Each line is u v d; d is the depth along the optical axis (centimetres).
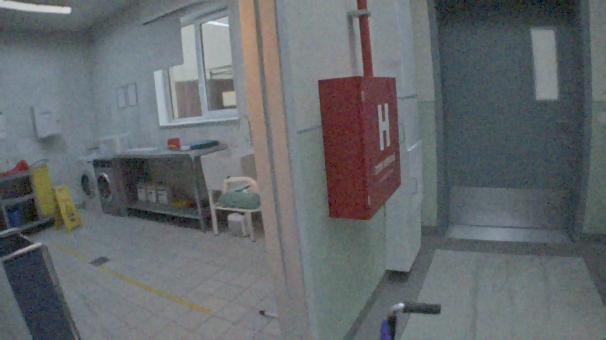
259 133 128.7
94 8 397.8
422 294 225.1
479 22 276.8
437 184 300.7
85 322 207.1
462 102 302.6
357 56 183.8
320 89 143.8
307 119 136.6
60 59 456.9
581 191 241.2
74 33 472.8
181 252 326.8
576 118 253.3
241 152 377.8
